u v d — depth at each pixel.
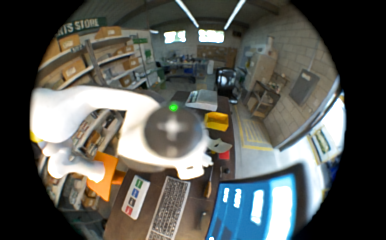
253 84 1.698
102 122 1.073
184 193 0.299
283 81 0.951
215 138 0.534
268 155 1.121
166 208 0.243
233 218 0.074
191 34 3.549
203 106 0.700
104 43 0.505
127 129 0.114
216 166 0.407
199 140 0.080
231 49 3.490
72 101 0.053
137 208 0.216
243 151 1.279
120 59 1.077
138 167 0.102
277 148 1.142
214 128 0.583
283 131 0.983
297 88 0.563
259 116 1.754
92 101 0.097
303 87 0.428
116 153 1.149
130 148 0.093
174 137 0.075
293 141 0.768
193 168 0.182
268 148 1.223
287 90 0.874
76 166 0.146
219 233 0.069
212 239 0.066
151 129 0.075
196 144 0.077
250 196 0.075
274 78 1.243
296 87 0.582
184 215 0.232
